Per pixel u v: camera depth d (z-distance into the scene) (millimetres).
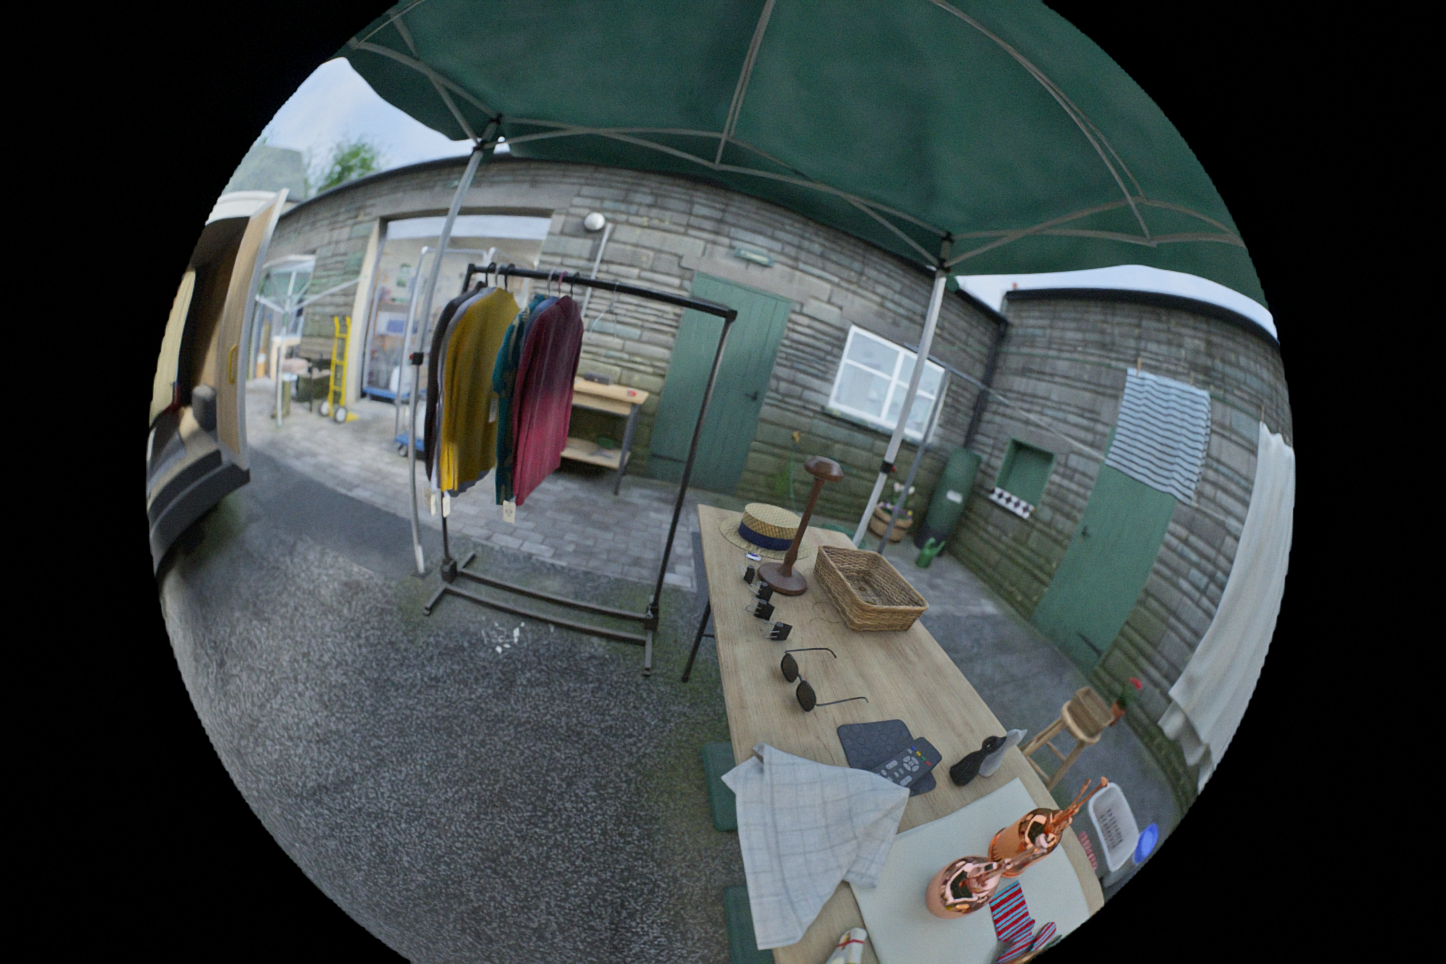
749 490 3686
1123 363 1702
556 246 2681
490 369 1107
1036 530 2665
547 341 958
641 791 822
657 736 1051
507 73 463
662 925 381
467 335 879
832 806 323
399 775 486
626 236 2747
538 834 560
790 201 1088
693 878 558
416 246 3783
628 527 2491
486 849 434
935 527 3559
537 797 677
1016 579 2767
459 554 1579
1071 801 586
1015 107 286
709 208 2743
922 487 3940
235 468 547
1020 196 557
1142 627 1202
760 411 3427
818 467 792
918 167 736
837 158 822
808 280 3060
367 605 979
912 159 709
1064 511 2358
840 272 3053
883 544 2689
